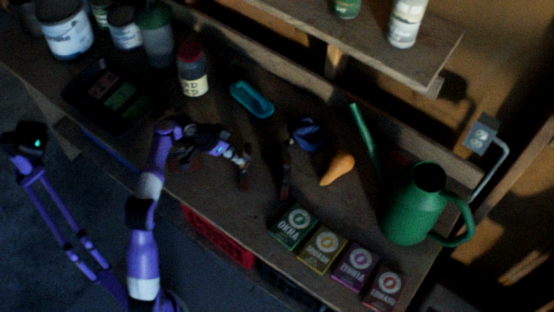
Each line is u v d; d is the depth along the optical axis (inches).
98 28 67.75
